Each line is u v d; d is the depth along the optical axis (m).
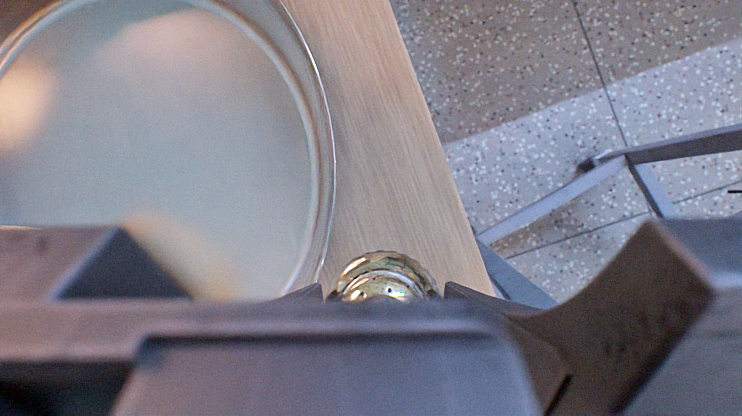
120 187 0.255
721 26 0.911
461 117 0.986
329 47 0.243
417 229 0.240
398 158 0.240
